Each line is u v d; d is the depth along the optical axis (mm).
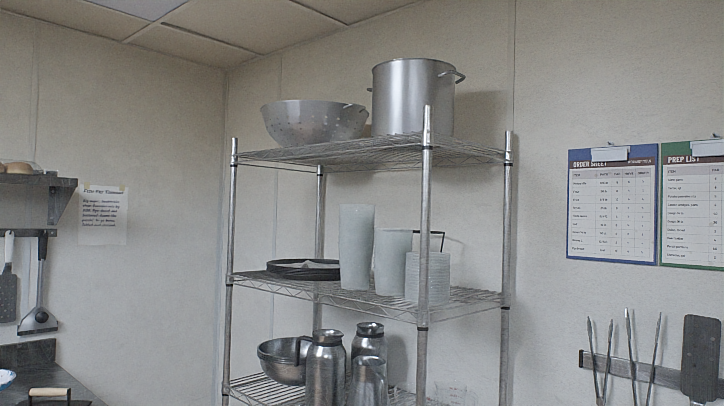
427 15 1774
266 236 2410
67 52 2151
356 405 1388
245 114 2584
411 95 1369
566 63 1416
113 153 2295
